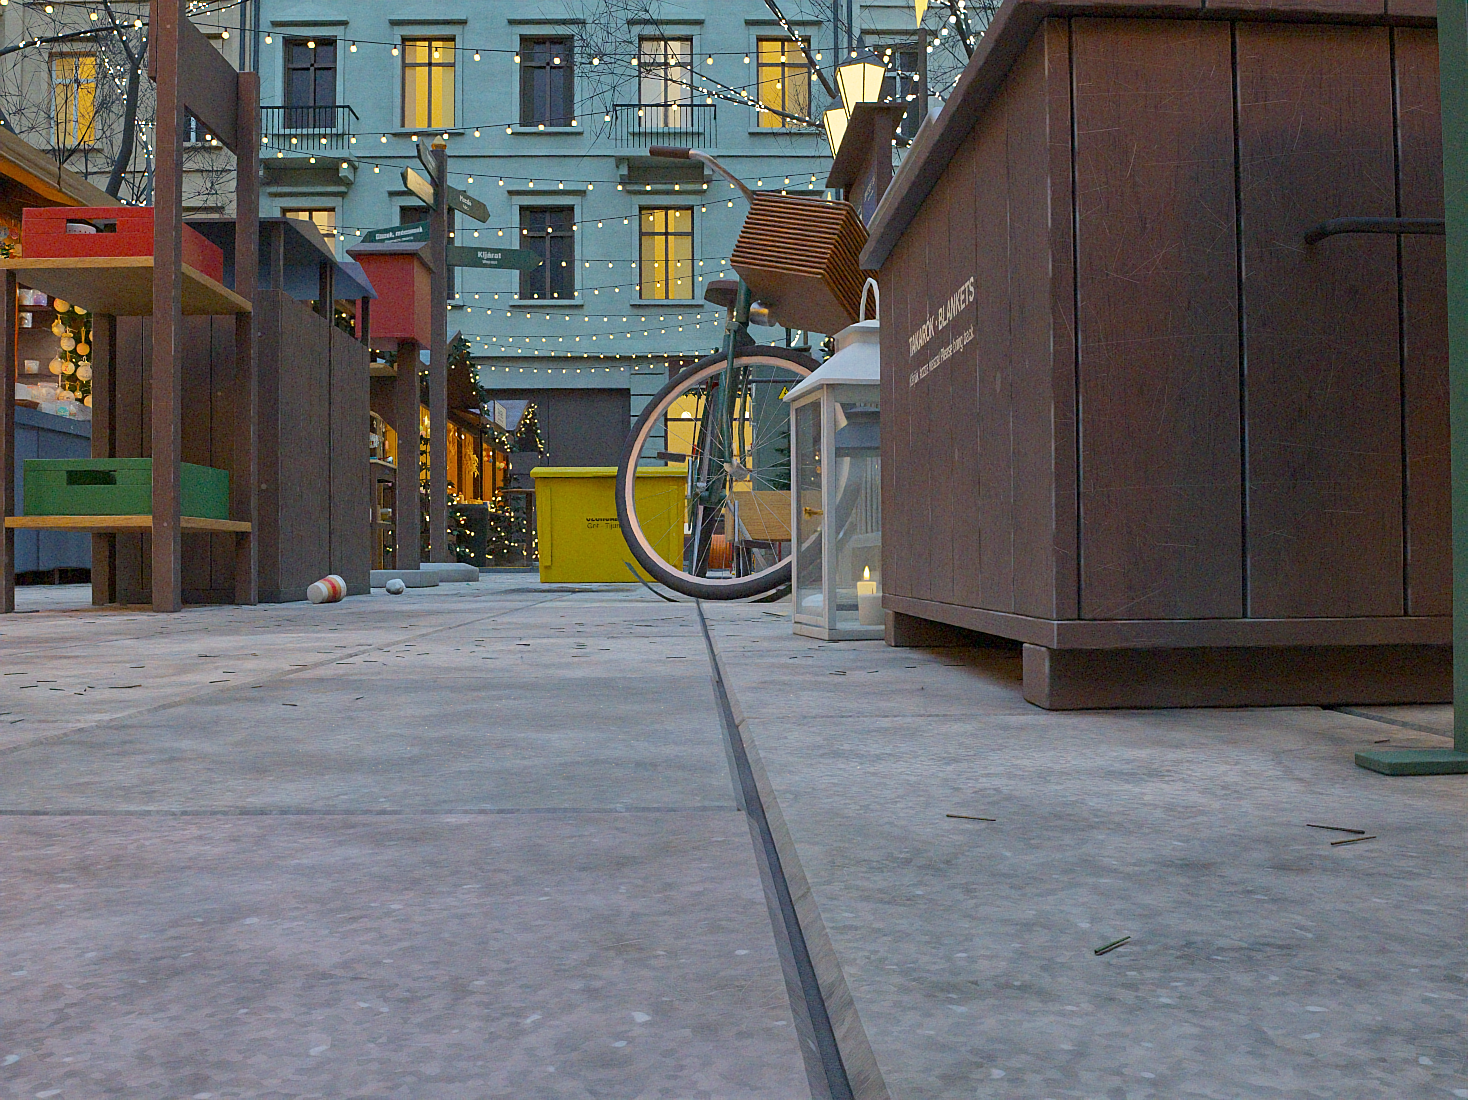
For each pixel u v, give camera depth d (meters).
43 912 0.354
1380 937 0.323
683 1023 0.270
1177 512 0.807
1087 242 0.807
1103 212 0.807
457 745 0.690
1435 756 0.572
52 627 2.034
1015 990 0.289
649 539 6.179
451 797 0.536
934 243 1.180
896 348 1.400
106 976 0.299
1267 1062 0.244
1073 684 0.824
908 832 0.460
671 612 2.520
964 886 0.383
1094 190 0.807
